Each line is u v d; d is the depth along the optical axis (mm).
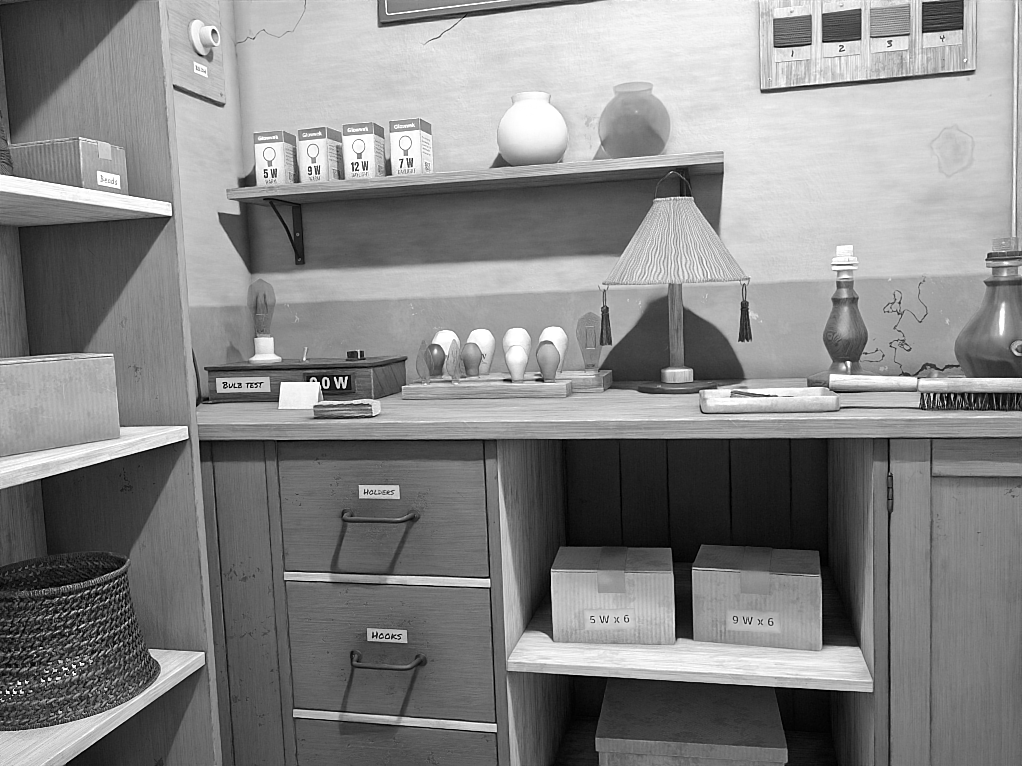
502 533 1399
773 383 1739
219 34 1964
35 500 1419
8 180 1025
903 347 1784
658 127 1853
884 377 1297
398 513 1423
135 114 1329
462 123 1948
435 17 1935
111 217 1315
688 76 1829
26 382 1142
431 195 1980
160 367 1361
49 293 1394
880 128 1755
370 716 1470
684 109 1837
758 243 1829
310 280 2067
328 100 2014
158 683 1279
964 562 1241
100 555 1354
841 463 1588
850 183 1778
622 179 1852
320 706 1490
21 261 1400
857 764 1459
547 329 1813
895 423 1223
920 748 1272
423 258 1998
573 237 1916
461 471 1392
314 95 2020
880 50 1729
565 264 1926
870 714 1314
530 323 1956
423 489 1410
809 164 1792
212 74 1934
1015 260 1306
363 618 1456
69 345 1395
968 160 1724
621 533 1918
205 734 1407
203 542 1387
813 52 1759
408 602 1434
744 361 1858
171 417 1365
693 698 1601
